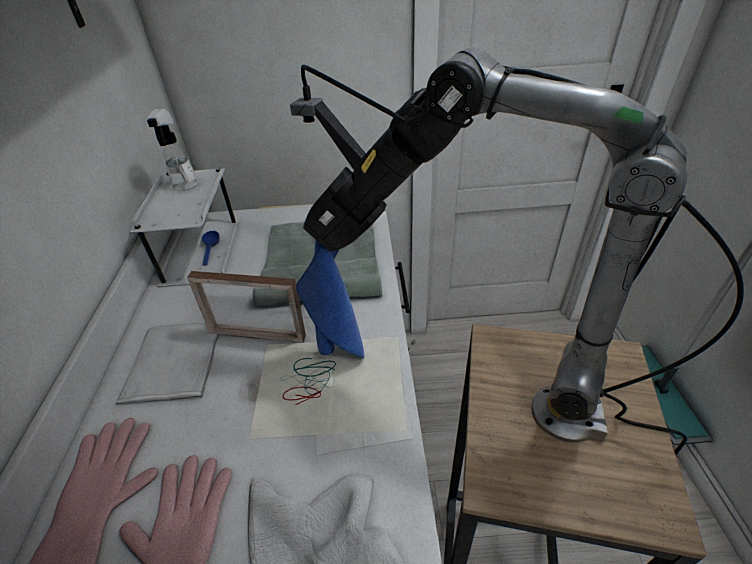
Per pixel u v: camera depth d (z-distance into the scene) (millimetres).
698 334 1404
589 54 1441
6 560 642
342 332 818
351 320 823
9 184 724
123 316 994
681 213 1526
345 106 1425
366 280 1022
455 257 1962
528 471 698
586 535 636
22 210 747
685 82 1441
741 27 1241
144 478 727
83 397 837
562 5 1344
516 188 1735
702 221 485
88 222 924
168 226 1005
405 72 1369
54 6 872
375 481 715
